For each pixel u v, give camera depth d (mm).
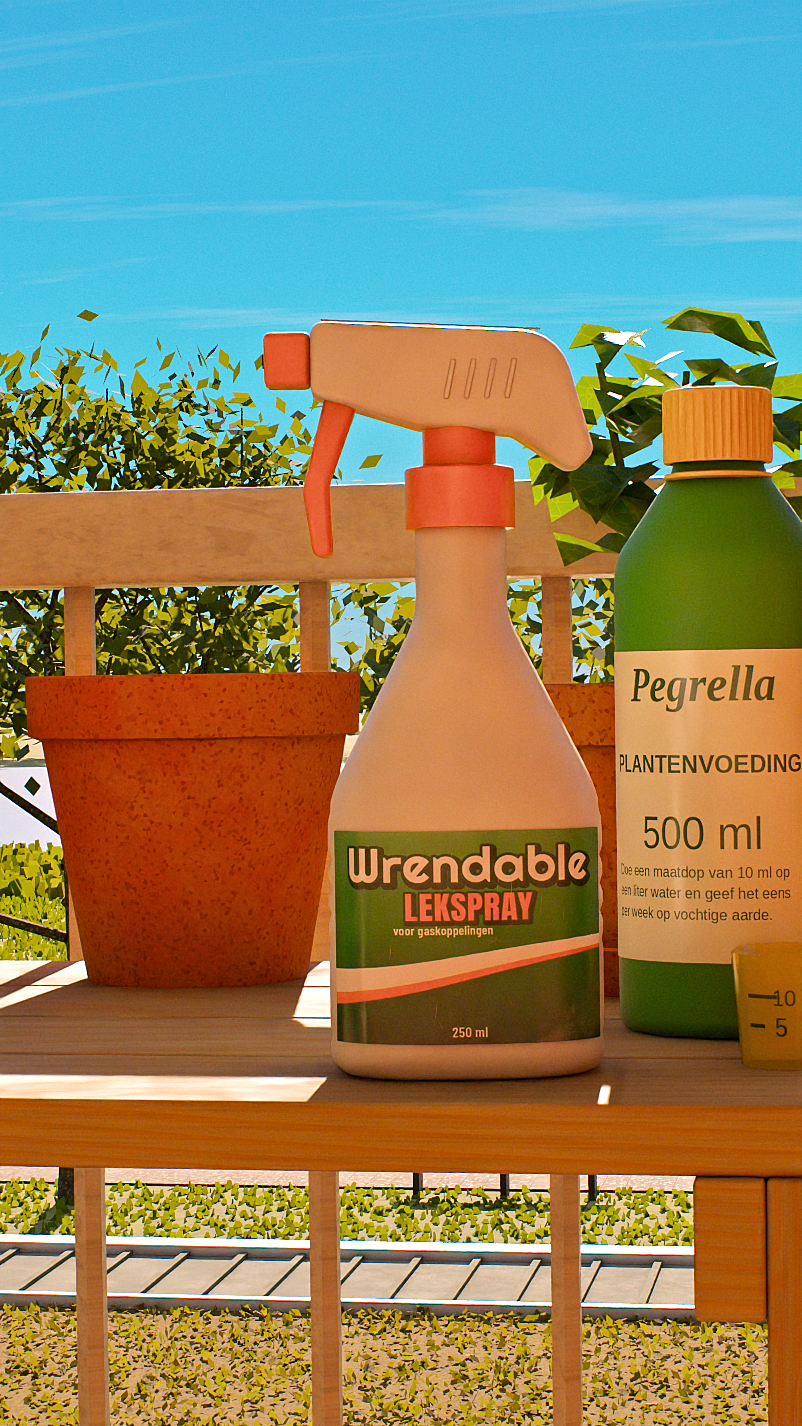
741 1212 795
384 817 851
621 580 957
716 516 939
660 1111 800
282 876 1127
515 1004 848
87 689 1107
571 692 1061
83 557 1242
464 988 848
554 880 851
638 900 951
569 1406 1236
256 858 1118
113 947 1128
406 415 861
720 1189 796
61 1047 945
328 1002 1064
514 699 857
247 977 1125
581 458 861
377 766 855
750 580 931
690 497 946
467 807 848
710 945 935
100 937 1133
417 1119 812
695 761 936
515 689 857
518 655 863
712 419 940
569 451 861
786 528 938
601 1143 803
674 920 940
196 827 1108
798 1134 794
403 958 849
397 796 850
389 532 1220
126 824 1113
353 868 854
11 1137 831
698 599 935
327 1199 1253
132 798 1110
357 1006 854
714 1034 936
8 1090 847
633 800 952
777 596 931
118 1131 826
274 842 1121
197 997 1087
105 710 1103
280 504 1227
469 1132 809
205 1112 822
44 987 1130
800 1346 793
